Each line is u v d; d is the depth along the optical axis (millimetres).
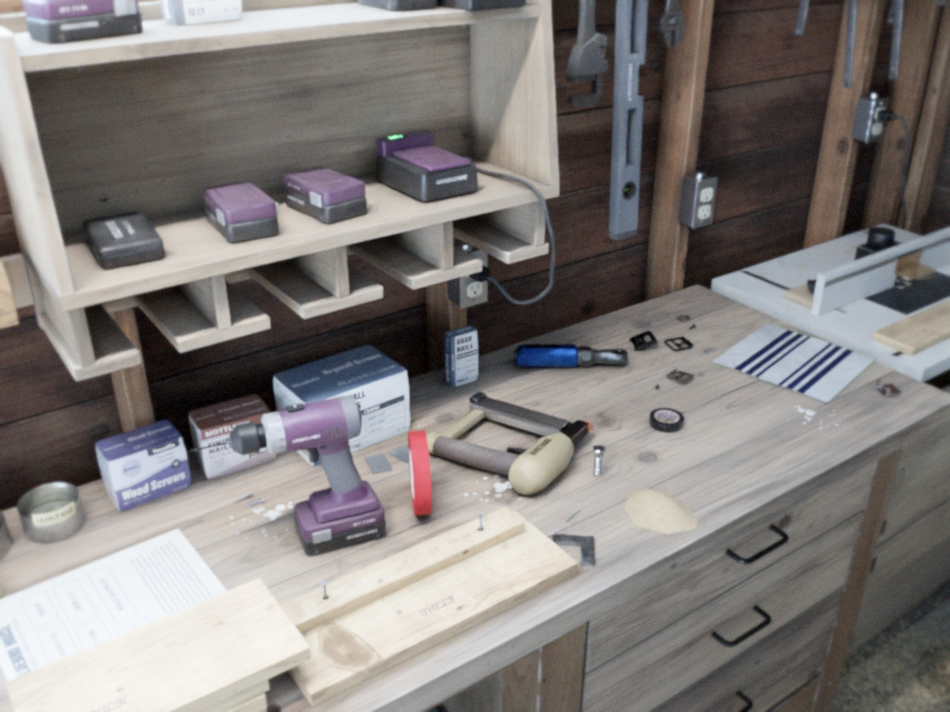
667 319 1960
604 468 1467
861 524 1749
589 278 2048
